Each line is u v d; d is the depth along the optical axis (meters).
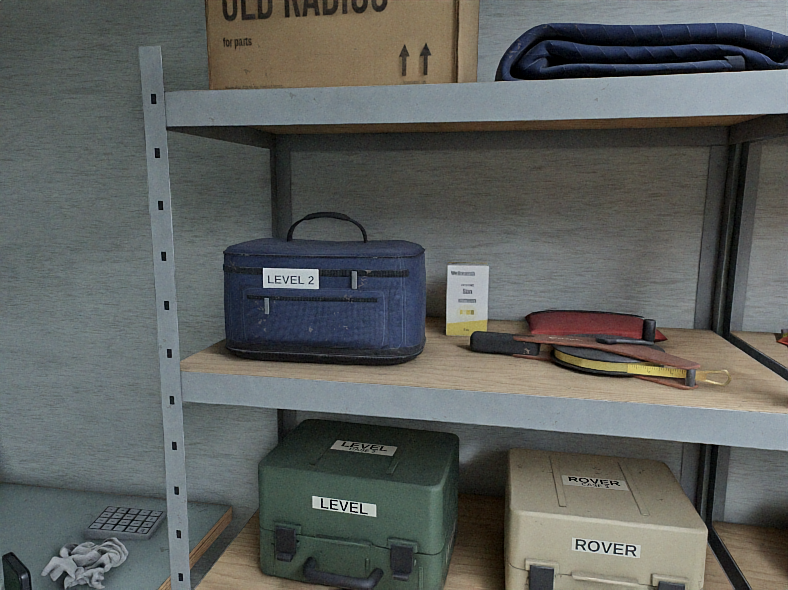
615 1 1.171
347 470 1.037
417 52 0.872
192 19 1.343
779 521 1.269
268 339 0.949
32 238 1.515
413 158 1.296
